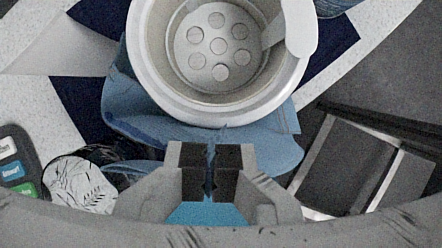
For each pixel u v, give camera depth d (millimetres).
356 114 677
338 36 291
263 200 79
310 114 1007
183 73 248
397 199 918
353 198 950
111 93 263
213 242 55
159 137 155
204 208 516
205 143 107
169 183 87
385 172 836
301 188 983
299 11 148
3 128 303
